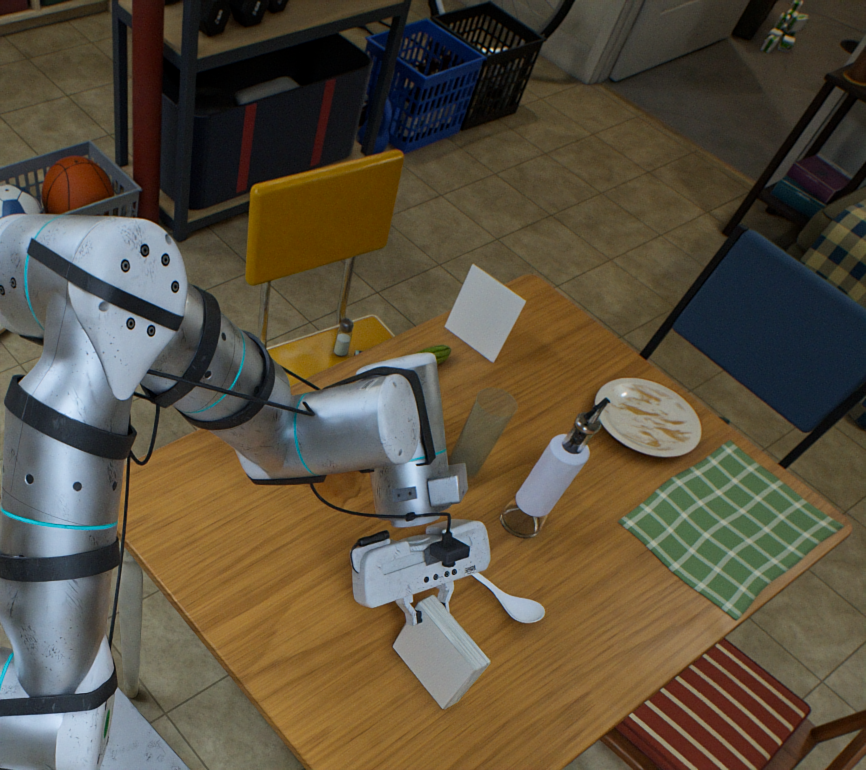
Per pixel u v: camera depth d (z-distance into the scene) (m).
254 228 1.585
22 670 0.725
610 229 3.013
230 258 2.725
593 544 1.303
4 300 0.666
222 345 0.772
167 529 1.238
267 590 1.201
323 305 2.654
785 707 1.492
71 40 3.294
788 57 3.823
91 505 0.663
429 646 1.087
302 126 2.706
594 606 1.244
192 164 2.576
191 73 2.285
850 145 2.912
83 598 0.696
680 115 3.466
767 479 1.409
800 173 2.853
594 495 1.355
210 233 2.779
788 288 1.598
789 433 2.569
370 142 2.927
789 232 3.116
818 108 2.660
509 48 3.233
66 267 0.593
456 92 3.046
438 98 3.008
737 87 3.634
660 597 1.264
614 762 1.951
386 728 1.111
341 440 0.896
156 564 1.205
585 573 1.273
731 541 1.332
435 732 1.115
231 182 2.705
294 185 1.553
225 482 1.293
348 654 1.161
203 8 2.246
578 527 1.317
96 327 0.600
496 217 2.982
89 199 2.510
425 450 0.958
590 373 1.500
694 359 2.700
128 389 0.641
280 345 1.858
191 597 1.183
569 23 3.459
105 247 0.575
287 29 2.371
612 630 1.225
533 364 1.498
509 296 1.395
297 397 0.941
